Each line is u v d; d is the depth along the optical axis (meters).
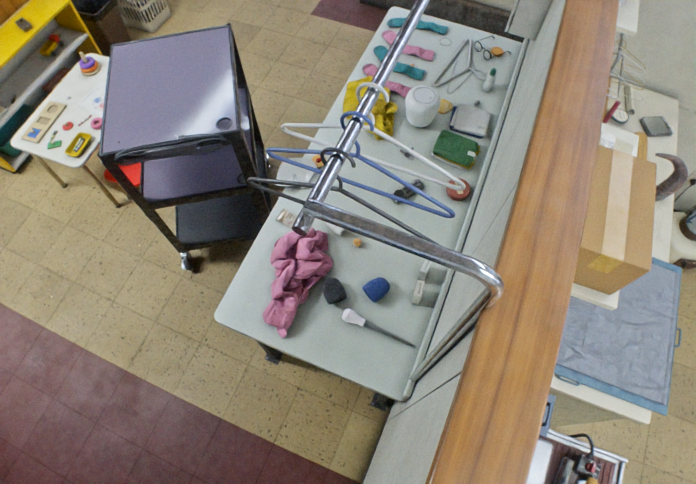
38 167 2.884
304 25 3.477
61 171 2.867
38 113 2.446
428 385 1.047
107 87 1.773
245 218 2.480
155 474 2.083
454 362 0.799
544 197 0.727
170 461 2.111
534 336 0.626
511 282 0.662
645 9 1.729
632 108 1.918
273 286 1.547
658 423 2.175
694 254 2.390
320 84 3.188
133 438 2.155
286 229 1.703
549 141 0.779
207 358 2.335
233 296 1.585
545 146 0.774
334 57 3.312
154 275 2.541
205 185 2.014
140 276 2.538
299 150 0.845
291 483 2.074
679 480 2.052
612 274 0.800
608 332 1.489
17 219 2.707
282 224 1.712
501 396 0.590
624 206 0.801
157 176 2.039
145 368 2.309
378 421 2.199
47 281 2.522
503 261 0.677
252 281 1.610
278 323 1.517
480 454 0.558
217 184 2.016
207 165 2.063
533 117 0.956
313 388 2.270
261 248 1.668
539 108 0.824
